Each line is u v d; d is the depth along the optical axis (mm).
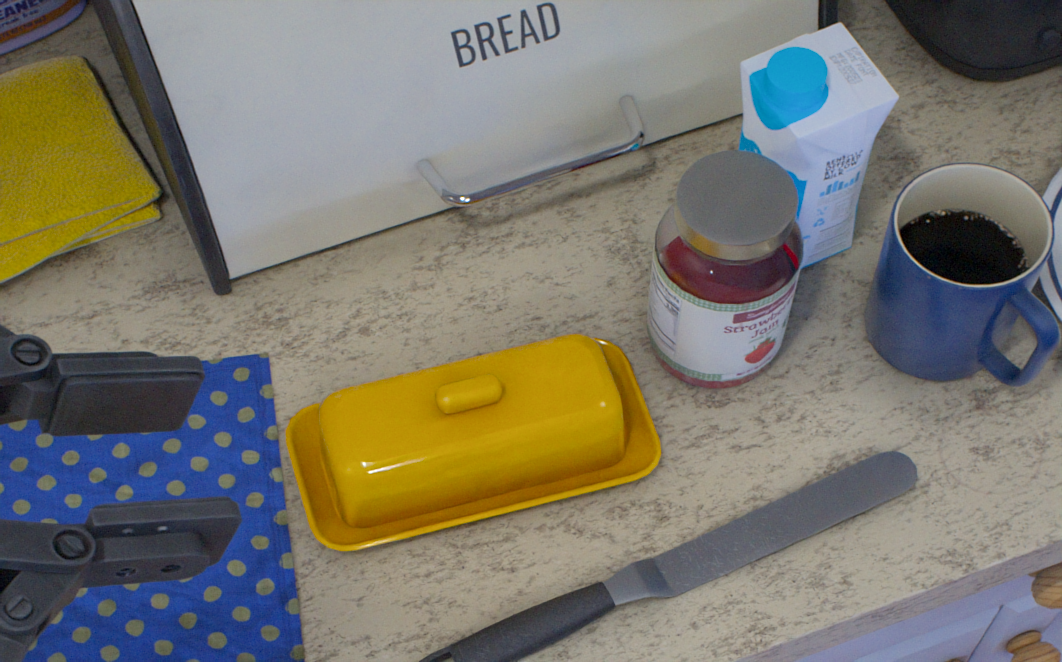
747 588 914
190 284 994
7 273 979
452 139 960
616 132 1001
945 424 952
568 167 955
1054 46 1021
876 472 929
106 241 1007
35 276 998
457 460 889
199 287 993
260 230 961
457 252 1001
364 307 986
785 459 944
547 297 988
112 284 995
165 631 906
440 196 953
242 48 897
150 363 475
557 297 988
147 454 948
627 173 1022
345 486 890
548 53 945
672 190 1016
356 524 921
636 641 902
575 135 990
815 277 991
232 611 910
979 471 940
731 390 962
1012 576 950
